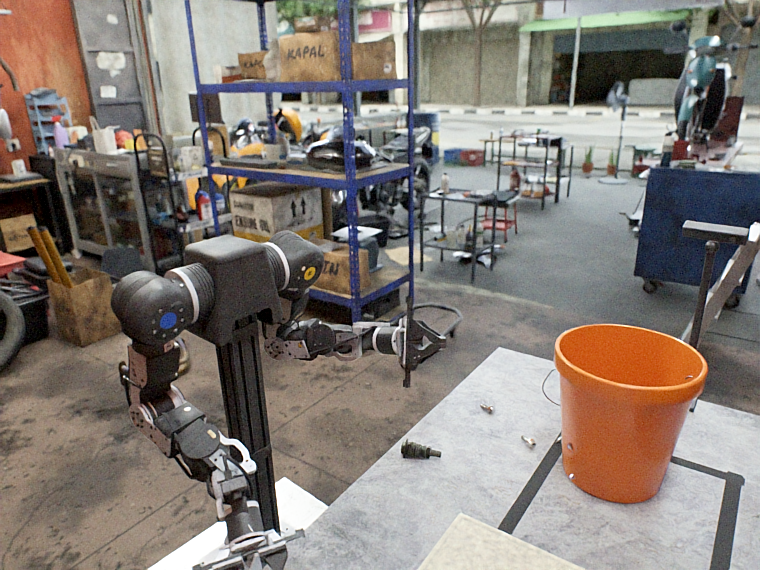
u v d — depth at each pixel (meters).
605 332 1.161
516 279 4.332
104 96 5.502
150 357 0.926
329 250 3.303
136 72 5.692
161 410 0.999
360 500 1.084
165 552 1.914
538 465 1.166
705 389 2.786
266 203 3.550
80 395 2.894
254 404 1.100
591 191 7.373
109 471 2.322
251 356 1.067
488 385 1.470
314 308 3.734
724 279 2.577
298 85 2.973
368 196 5.383
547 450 1.212
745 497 1.064
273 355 1.242
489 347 3.275
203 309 0.943
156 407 0.995
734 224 3.503
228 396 1.095
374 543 0.984
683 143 4.822
